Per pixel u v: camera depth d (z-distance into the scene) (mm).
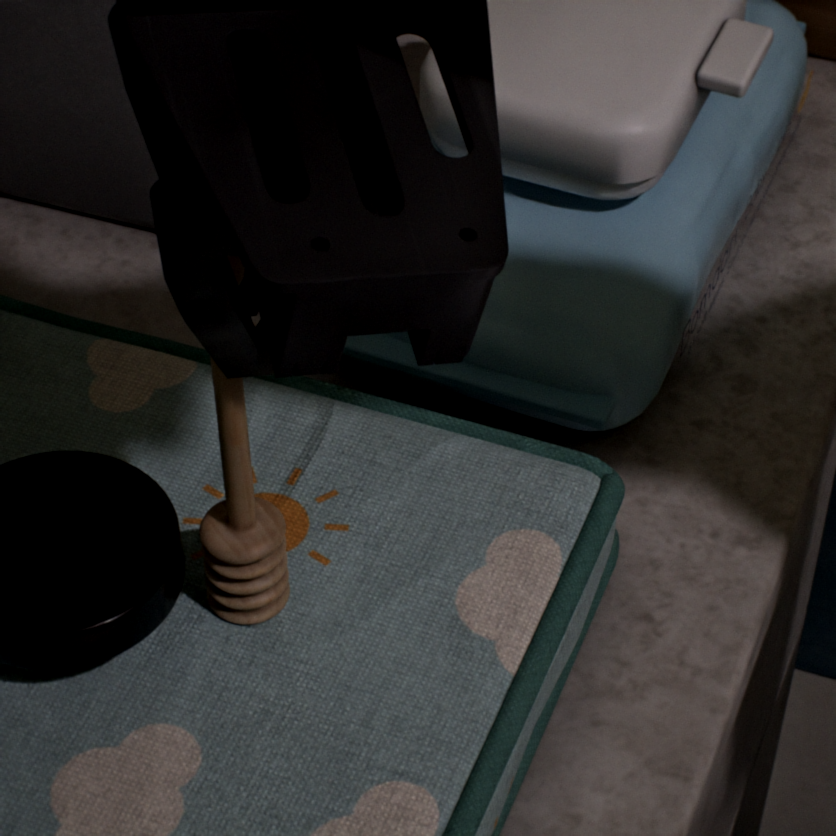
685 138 624
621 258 587
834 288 646
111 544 492
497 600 513
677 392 613
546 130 578
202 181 337
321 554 524
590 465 548
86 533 495
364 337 591
